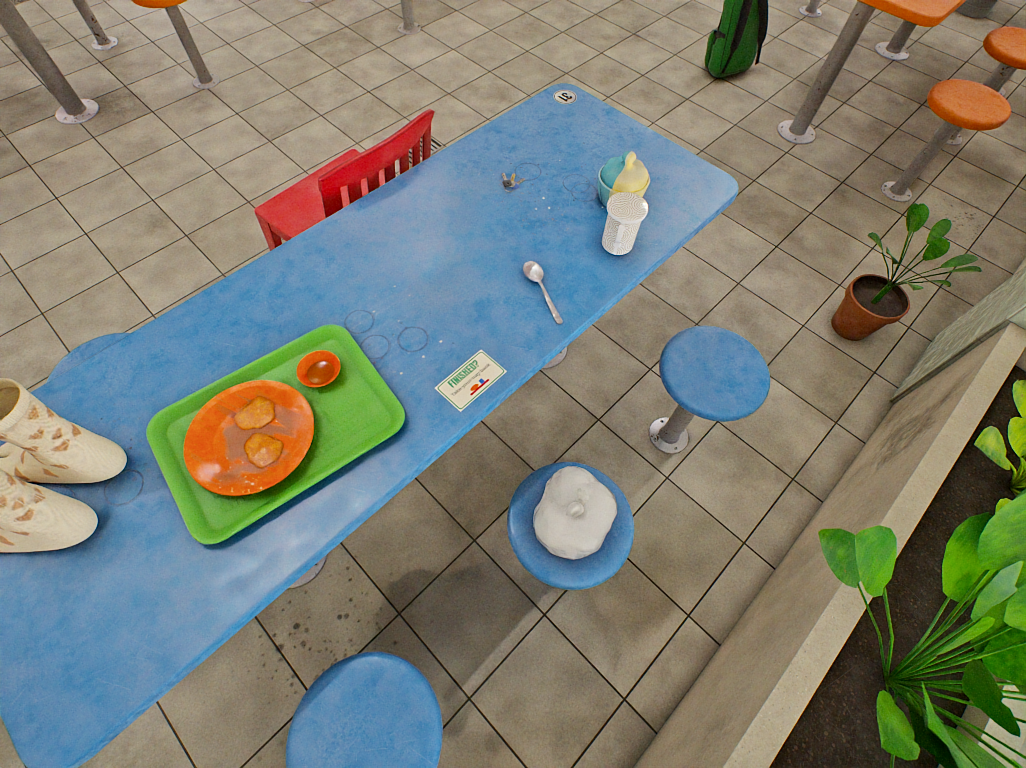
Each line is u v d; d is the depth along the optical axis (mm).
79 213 2299
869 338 2058
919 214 1737
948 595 1076
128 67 2843
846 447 1826
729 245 2288
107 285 2106
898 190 2447
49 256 2174
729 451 1809
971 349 1602
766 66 2981
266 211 1715
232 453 959
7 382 768
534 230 1270
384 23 3118
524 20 3169
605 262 1224
